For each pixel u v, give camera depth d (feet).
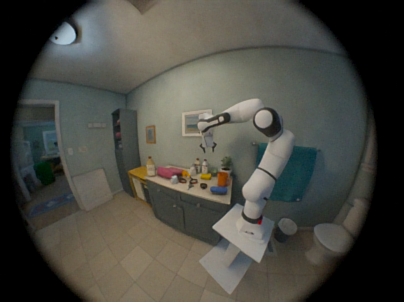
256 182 1.121
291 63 1.605
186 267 1.963
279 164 0.939
